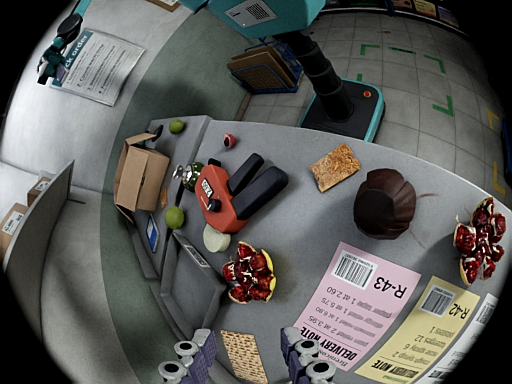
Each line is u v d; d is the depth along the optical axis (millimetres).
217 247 349
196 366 52
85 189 917
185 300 446
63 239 396
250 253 299
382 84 944
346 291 210
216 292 318
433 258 135
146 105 1128
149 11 675
